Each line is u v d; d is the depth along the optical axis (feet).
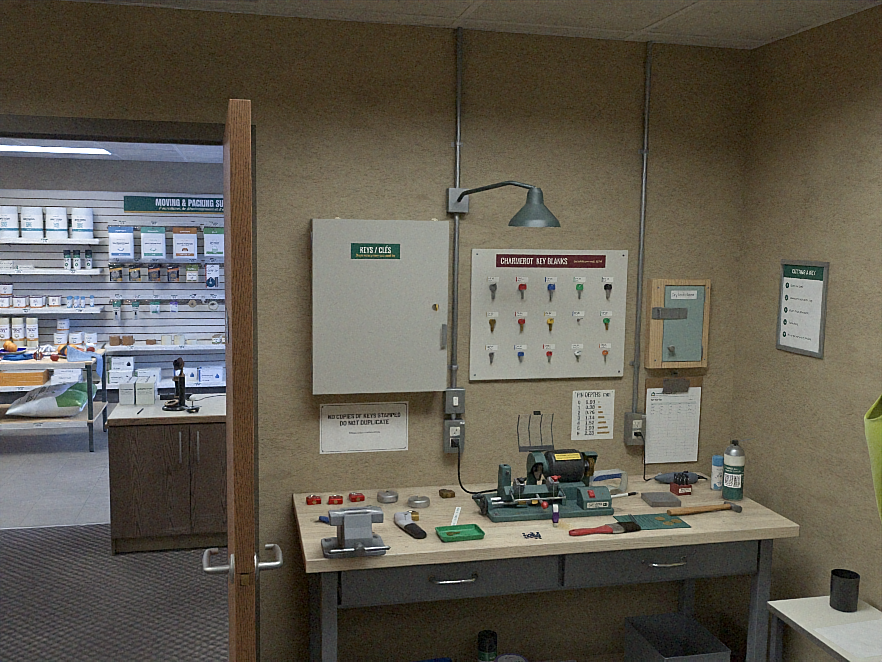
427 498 9.082
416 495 9.179
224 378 29.607
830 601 8.135
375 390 9.215
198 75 8.738
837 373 8.678
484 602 10.108
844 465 8.591
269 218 9.056
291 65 8.933
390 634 9.886
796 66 9.269
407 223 9.091
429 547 7.888
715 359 10.441
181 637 12.306
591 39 9.636
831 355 8.764
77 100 8.509
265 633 9.550
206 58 8.737
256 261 9.044
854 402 8.441
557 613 10.341
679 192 10.087
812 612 8.015
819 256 8.931
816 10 8.336
